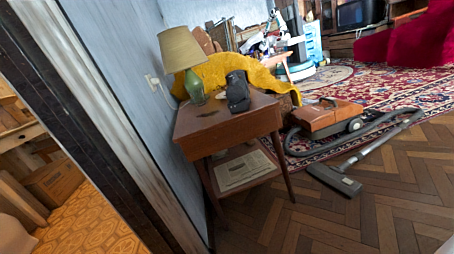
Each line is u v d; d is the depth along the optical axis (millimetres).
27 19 352
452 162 819
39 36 365
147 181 530
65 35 374
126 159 497
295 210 838
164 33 818
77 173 1769
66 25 368
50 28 362
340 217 749
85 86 411
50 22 361
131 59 694
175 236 633
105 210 1270
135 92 600
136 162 502
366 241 647
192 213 698
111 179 502
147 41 1158
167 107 987
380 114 1299
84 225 1192
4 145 1242
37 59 383
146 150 505
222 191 813
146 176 524
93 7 532
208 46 2163
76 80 408
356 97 1663
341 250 645
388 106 1372
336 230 709
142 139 509
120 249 934
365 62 2447
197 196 877
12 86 395
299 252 679
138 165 507
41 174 1507
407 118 1124
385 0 2463
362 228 688
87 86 412
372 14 2628
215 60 1232
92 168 493
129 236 994
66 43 380
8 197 1163
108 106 441
